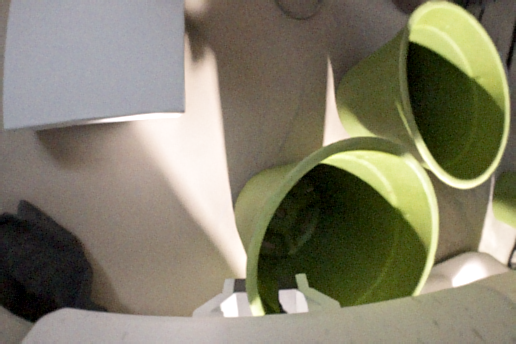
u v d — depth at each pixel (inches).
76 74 5.80
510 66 31.69
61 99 5.77
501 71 6.89
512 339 2.77
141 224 8.79
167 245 9.11
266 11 9.10
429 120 9.63
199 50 8.66
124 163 8.43
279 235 9.99
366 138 5.66
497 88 7.19
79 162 7.99
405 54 5.82
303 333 4.06
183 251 9.29
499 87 7.12
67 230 8.08
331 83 10.13
